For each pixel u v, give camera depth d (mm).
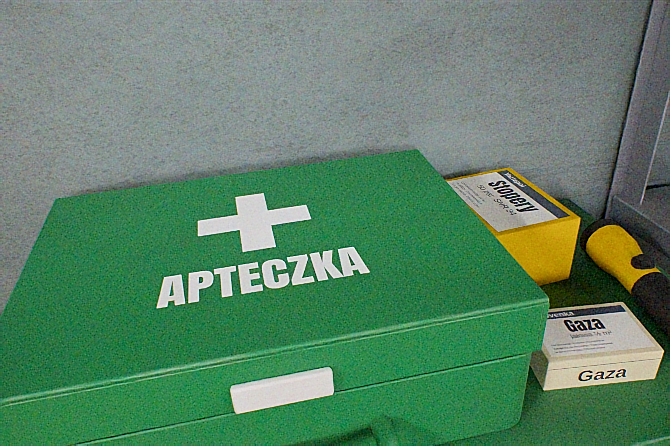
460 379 365
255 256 402
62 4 463
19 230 548
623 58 619
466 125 612
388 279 370
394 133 595
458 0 542
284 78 538
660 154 699
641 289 495
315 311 346
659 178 719
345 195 475
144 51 496
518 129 631
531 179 670
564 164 671
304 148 579
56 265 406
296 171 521
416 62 562
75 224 457
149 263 402
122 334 337
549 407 422
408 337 337
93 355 323
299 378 327
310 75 543
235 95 535
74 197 499
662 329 476
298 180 504
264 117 552
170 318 348
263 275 381
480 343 352
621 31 601
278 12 507
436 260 386
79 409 311
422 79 573
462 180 596
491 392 378
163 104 522
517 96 610
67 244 430
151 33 490
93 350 327
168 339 331
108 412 317
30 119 501
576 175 683
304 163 587
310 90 550
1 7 454
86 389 306
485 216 530
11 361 322
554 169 671
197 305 358
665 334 482
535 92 613
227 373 321
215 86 526
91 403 311
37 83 488
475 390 374
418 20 542
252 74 529
